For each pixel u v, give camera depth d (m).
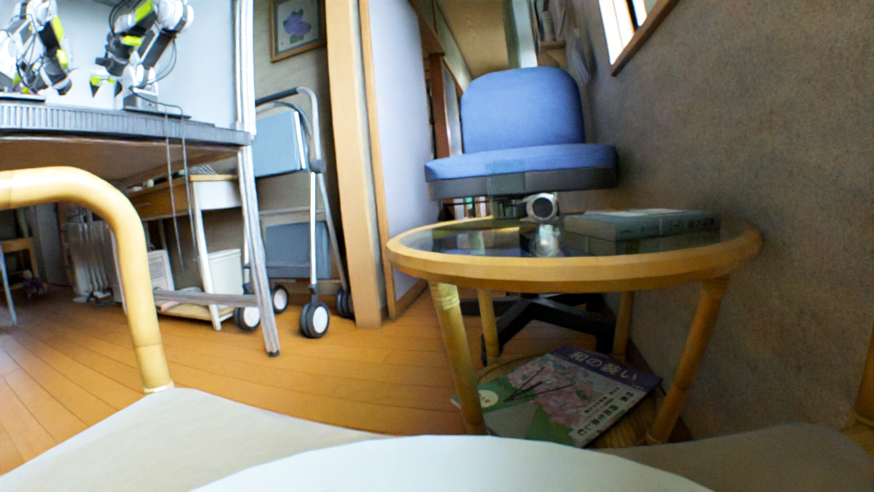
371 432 0.700
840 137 0.164
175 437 0.143
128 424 0.151
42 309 1.828
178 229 1.958
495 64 4.750
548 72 1.167
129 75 0.681
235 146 0.985
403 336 1.236
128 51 0.726
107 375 0.935
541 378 0.535
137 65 0.680
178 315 1.485
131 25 0.675
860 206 0.151
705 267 0.209
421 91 1.988
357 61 1.283
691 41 0.399
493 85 1.239
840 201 0.174
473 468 0.119
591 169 0.737
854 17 0.112
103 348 1.173
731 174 0.361
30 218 3.067
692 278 0.212
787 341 0.248
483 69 4.955
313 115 1.291
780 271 0.268
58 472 0.098
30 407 0.656
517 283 0.250
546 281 0.237
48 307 1.887
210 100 1.096
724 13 0.296
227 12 1.025
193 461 0.127
